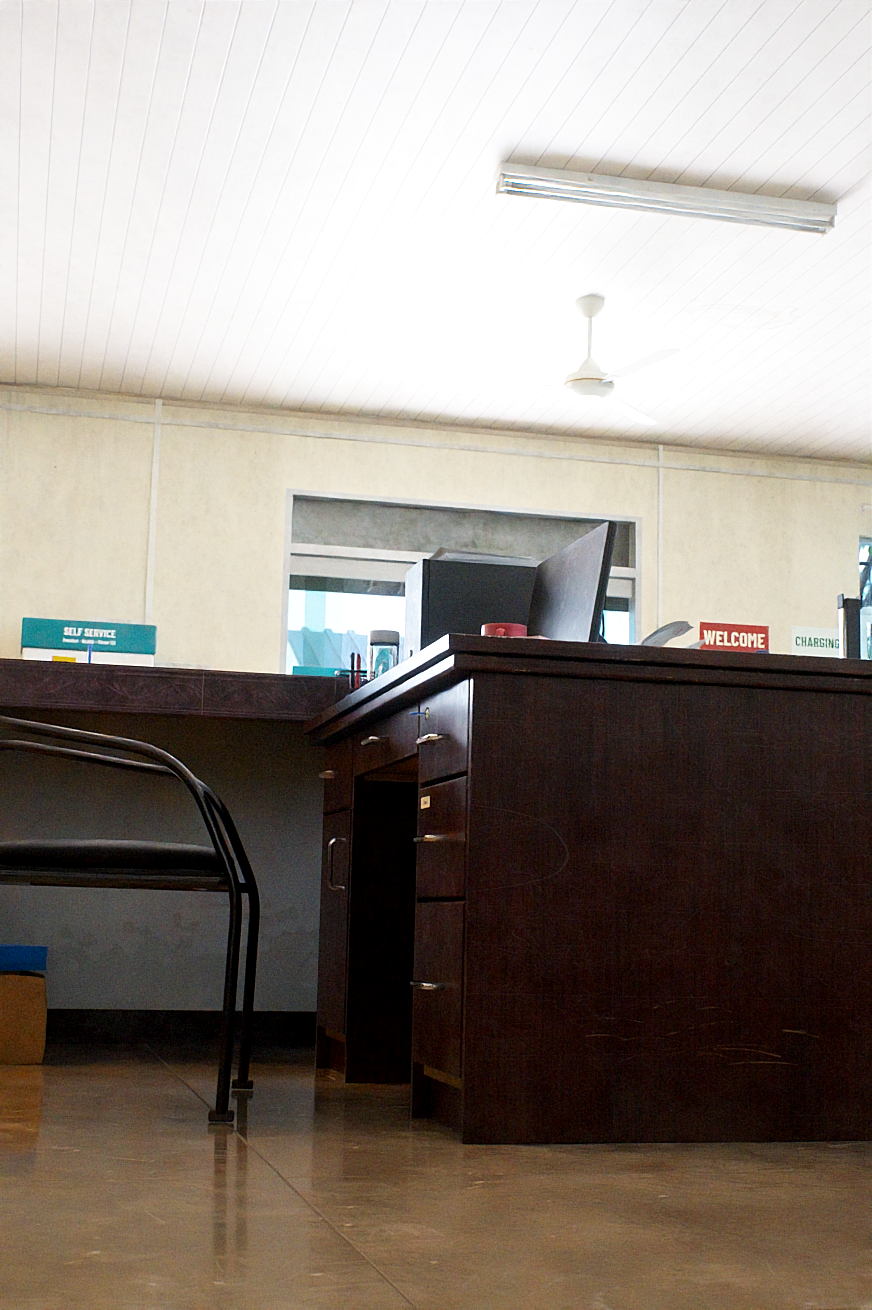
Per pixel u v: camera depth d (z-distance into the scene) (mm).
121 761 3350
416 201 6289
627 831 2693
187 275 7074
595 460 9257
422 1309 1479
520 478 9158
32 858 2866
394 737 3186
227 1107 2767
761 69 5260
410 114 5609
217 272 7033
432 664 2790
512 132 5720
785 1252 1777
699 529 9363
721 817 2733
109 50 5238
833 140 5723
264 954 4447
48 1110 2876
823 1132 2702
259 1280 1581
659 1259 1724
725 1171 2351
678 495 9361
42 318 7630
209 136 5802
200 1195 2048
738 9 4918
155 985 4372
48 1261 1644
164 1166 2274
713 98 5452
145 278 7118
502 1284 1588
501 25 5037
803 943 2737
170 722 4471
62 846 2873
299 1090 3300
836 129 5644
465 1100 2575
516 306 7341
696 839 2718
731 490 9440
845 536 9566
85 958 4340
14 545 8483
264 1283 1569
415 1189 2132
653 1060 2653
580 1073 2623
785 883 2744
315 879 4505
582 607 3320
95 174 6123
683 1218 1968
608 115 5583
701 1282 1618
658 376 8236
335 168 6028
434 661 2757
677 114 5565
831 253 6683
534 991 2623
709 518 9386
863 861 2781
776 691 2785
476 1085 2582
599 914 2664
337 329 7682
